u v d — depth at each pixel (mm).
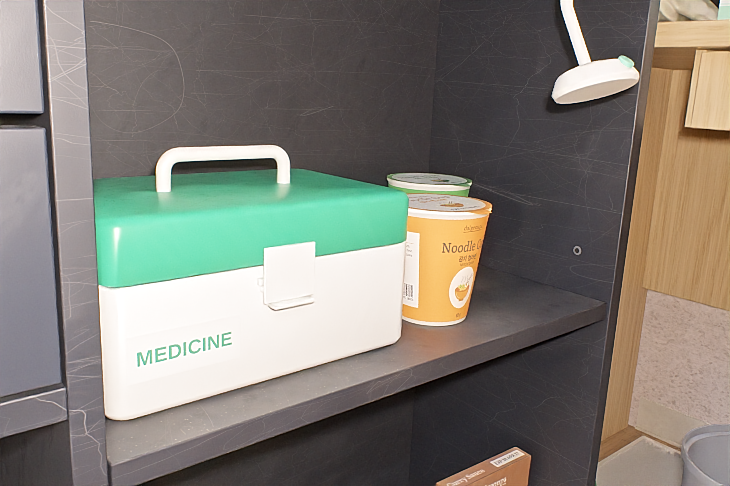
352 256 483
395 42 767
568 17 500
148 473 368
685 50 707
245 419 406
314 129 718
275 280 434
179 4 596
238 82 649
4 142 287
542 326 599
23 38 284
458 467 864
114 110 577
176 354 406
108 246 369
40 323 312
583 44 496
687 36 657
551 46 688
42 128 296
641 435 1307
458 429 856
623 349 1260
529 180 727
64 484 353
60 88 298
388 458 907
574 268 696
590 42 653
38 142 295
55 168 303
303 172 593
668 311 1258
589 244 679
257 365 448
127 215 377
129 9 569
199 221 398
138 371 392
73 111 303
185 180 515
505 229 761
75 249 316
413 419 922
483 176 777
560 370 724
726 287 1139
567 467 731
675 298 1245
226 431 397
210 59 625
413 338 550
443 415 874
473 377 825
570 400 718
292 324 460
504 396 790
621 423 1319
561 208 700
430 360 508
